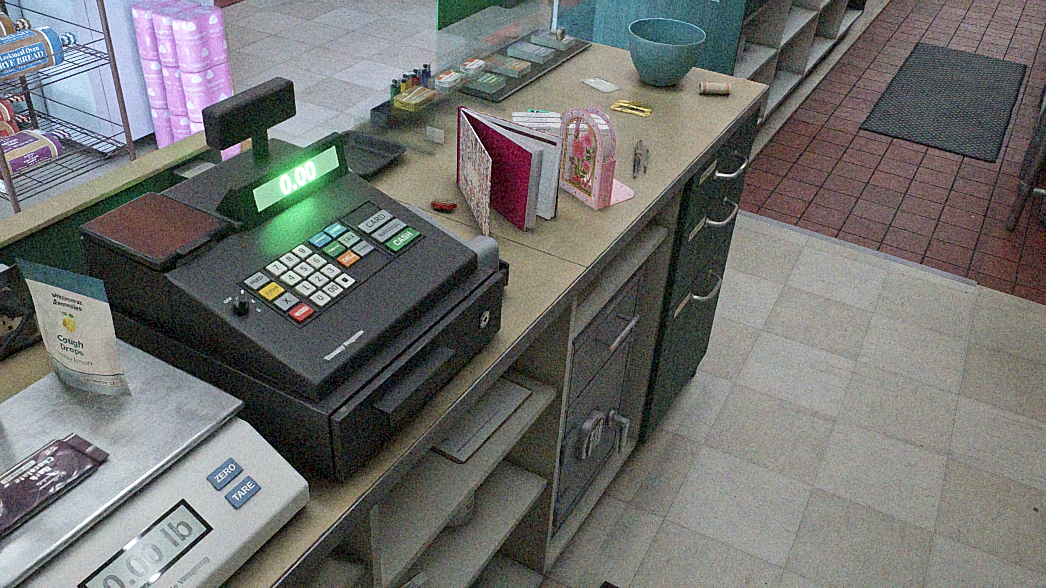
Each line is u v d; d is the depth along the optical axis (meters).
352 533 1.191
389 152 1.784
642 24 2.195
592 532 2.214
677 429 2.532
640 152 1.837
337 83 4.413
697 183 1.941
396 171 1.737
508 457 1.839
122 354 1.079
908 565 2.185
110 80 3.449
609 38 3.517
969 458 2.502
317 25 5.074
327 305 1.103
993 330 3.011
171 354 1.124
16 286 1.216
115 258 1.101
